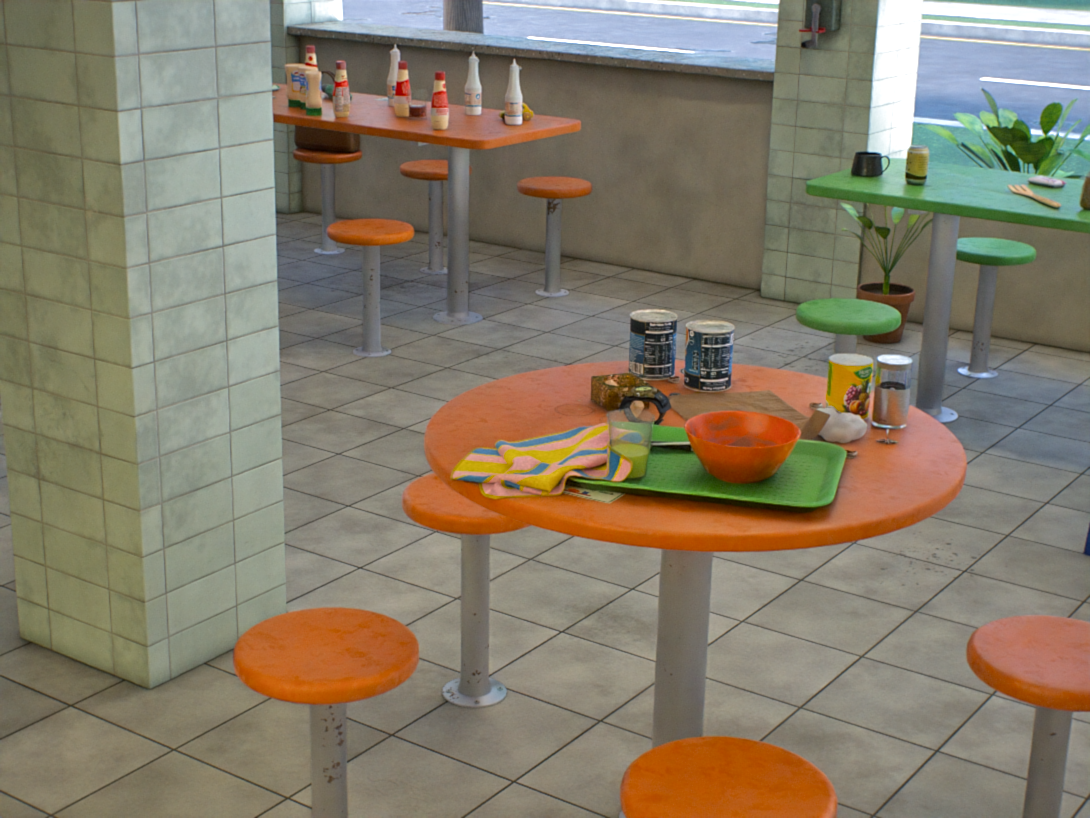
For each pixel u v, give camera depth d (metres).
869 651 3.792
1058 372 5.940
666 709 2.977
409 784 3.207
